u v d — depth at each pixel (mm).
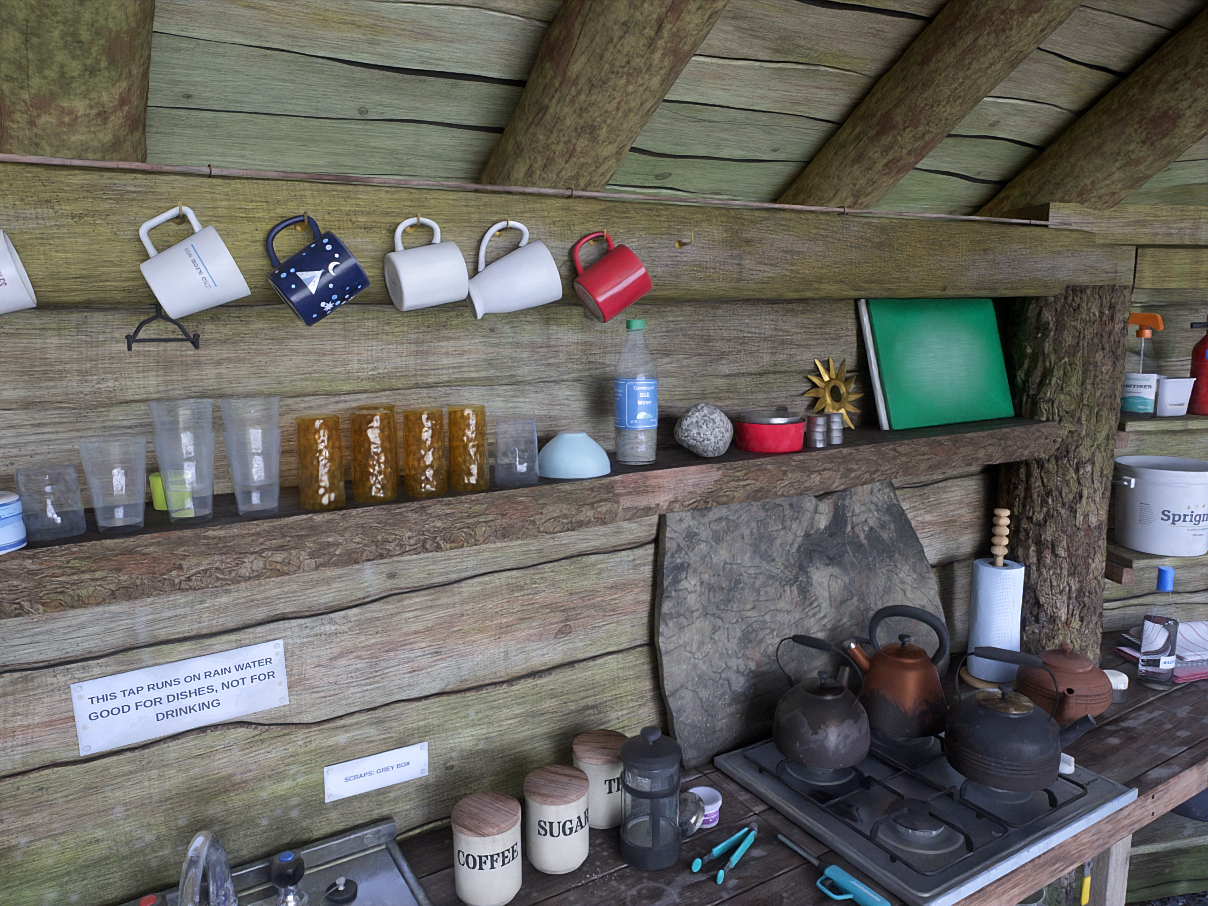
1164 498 2053
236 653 1281
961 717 1556
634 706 1706
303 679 1345
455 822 1286
